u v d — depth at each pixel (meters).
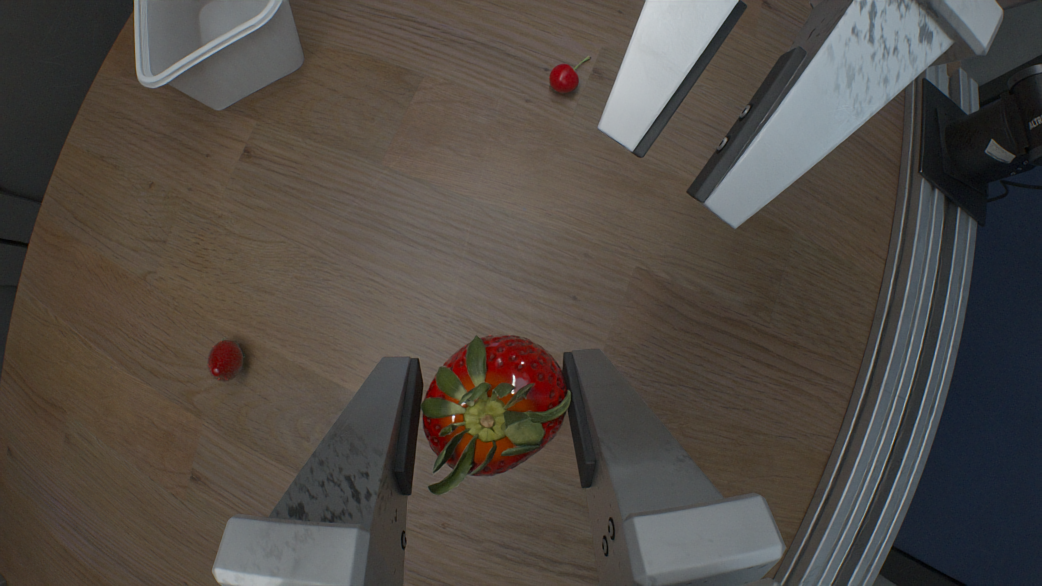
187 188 0.368
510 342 0.099
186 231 0.366
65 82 0.402
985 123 0.285
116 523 0.343
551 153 0.379
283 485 0.355
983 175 0.332
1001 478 0.410
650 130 0.070
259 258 0.367
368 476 0.073
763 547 0.054
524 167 0.378
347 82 0.379
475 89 0.381
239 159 0.371
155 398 0.355
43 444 0.344
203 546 0.347
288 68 0.367
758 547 0.054
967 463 0.487
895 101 0.398
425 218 0.373
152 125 0.371
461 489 0.360
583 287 0.373
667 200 0.380
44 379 0.349
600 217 0.377
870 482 0.330
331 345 0.364
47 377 0.350
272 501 0.353
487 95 0.381
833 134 0.060
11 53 0.299
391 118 0.377
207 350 0.360
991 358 0.509
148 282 0.361
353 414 0.088
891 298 0.365
